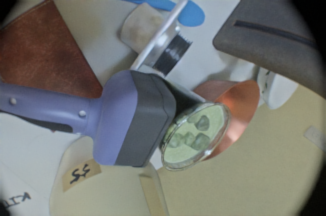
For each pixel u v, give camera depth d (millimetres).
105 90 132
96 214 142
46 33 146
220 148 366
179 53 181
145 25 149
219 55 293
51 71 168
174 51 178
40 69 161
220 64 308
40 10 132
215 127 196
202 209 347
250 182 370
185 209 353
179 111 151
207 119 165
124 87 115
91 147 208
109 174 169
